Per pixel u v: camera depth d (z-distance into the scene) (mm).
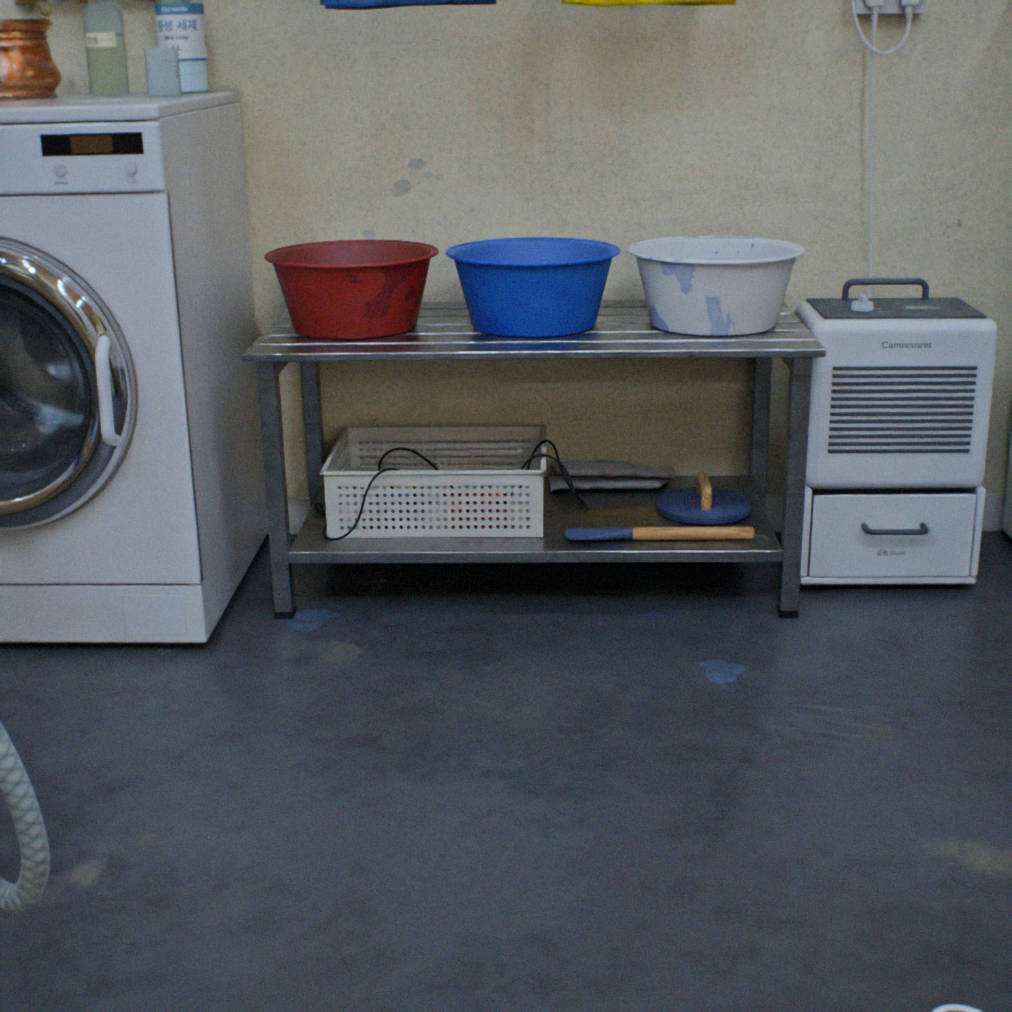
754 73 2459
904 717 1979
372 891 1596
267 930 1527
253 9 2451
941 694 2046
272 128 2517
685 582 2484
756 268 2206
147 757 1904
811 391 2320
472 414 2678
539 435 2596
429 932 1520
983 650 2188
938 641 2224
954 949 1473
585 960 1469
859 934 1502
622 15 2435
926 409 2314
